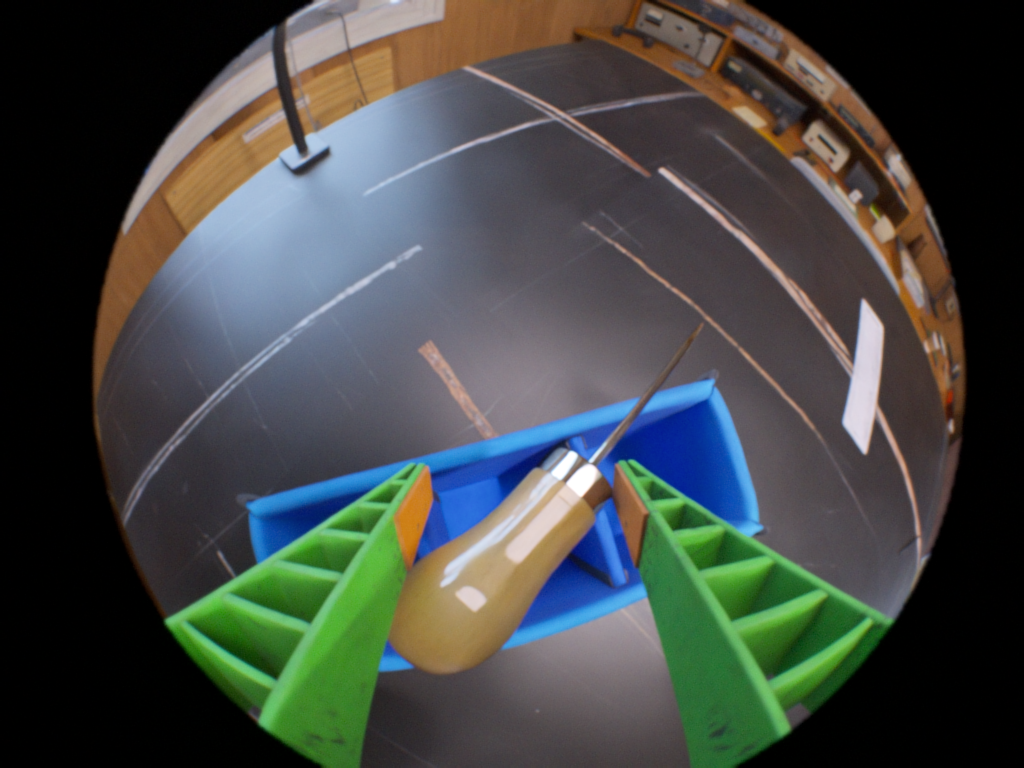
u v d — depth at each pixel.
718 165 0.478
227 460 0.265
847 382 0.389
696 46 0.957
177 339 0.287
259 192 0.357
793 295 0.414
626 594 0.163
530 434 0.180
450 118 0.428
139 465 0.233
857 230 0.573
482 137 0.420
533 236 0.376
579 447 0.191
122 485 0.212
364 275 0.338
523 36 0.930
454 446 0.303
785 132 0.935
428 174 0.388
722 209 0.441
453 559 0.076
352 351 0.314
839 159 0.863
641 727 0.236
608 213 0.401
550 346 0.340
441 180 0.387
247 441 0.275
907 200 0.670
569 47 0.564
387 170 0.384
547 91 0.479
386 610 0.057
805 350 0.389
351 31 0.525
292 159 0.364
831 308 0.425
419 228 0.362
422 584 0.071
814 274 0.439
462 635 0.065
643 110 0.499
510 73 0.490
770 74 1.008
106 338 0.456
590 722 0.237
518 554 0.077
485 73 0.482
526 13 0.818
